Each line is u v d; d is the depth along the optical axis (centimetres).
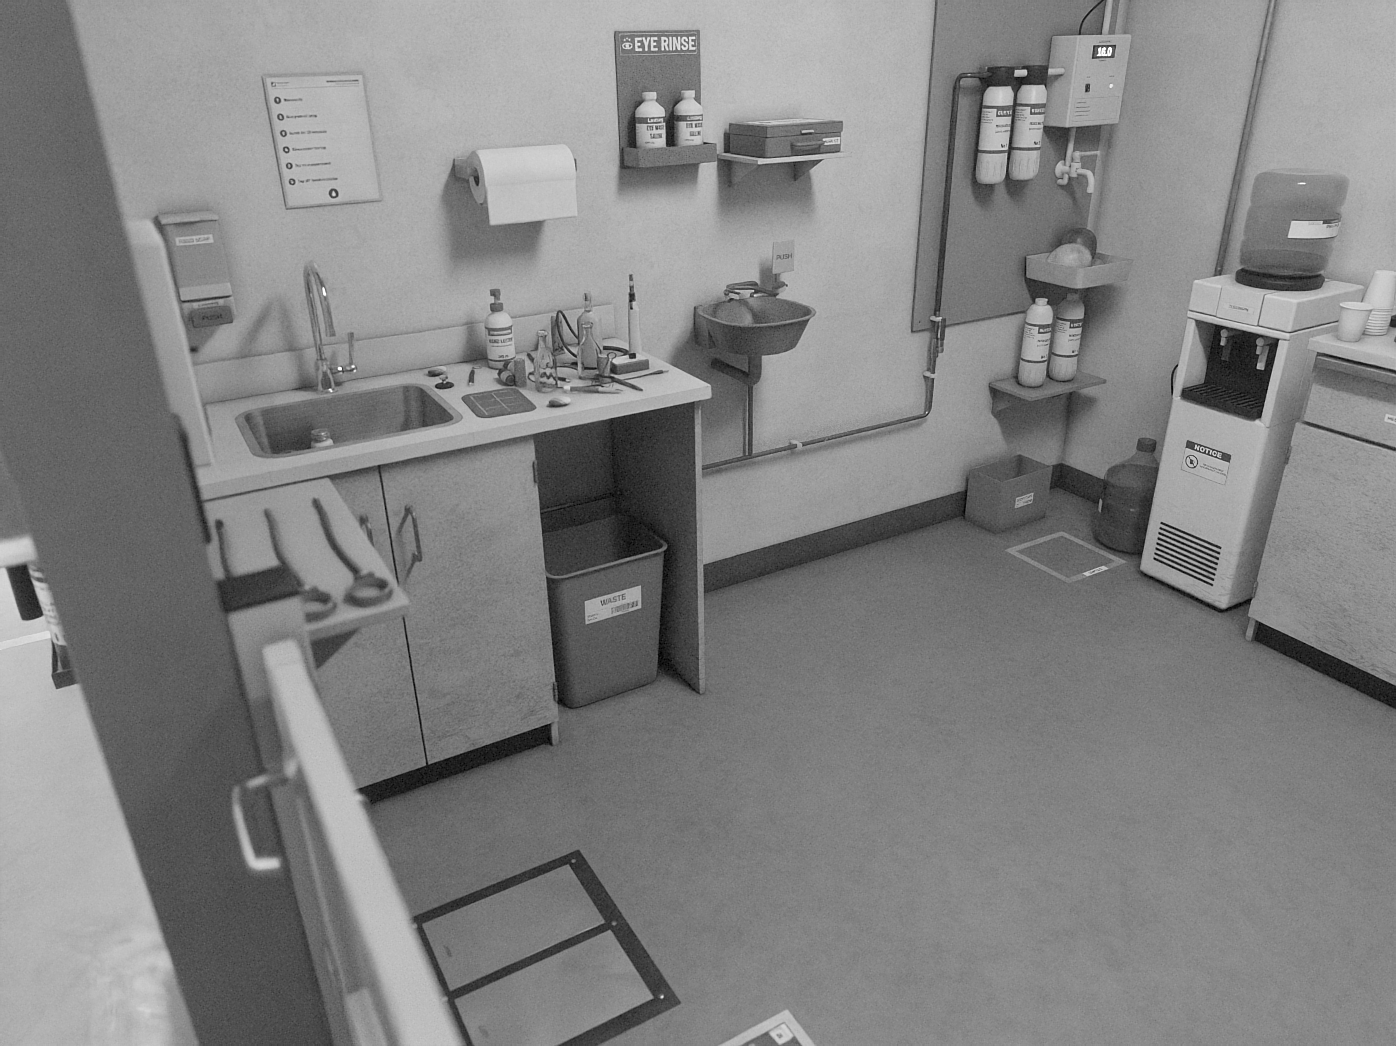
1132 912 204.8
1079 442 384.3
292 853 123.0
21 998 190.7
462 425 214.1
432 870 218.6
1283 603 280.7
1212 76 308.3
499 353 248.4
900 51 290.1
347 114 224.0
